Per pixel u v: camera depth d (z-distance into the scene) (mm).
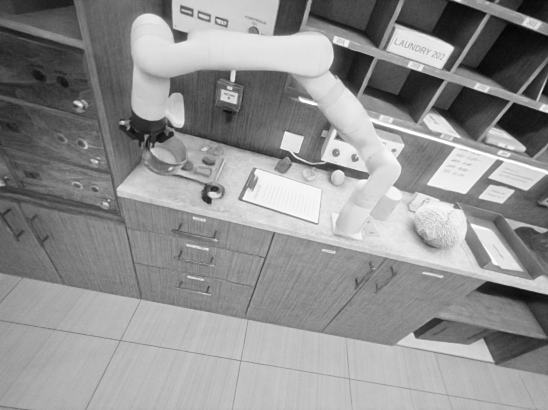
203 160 1079
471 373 1721
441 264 1042
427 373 1647
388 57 732
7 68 694
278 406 1335
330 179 1264
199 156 1107
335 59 974
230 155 1196
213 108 1135
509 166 1219
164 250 1116
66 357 1259
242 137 1217
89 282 1340
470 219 1320
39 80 708
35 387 1161
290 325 1506
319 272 1143
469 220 1311
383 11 754
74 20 700
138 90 551
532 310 1543
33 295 1406
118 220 1036
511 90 792
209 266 1093
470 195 1344
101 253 1163
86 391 1193
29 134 824
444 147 1180
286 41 538
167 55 470
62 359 1251
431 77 832
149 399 1229
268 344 1532
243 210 976
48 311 1372
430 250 1084
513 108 1023
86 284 1356
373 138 797
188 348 1414
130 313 1462
